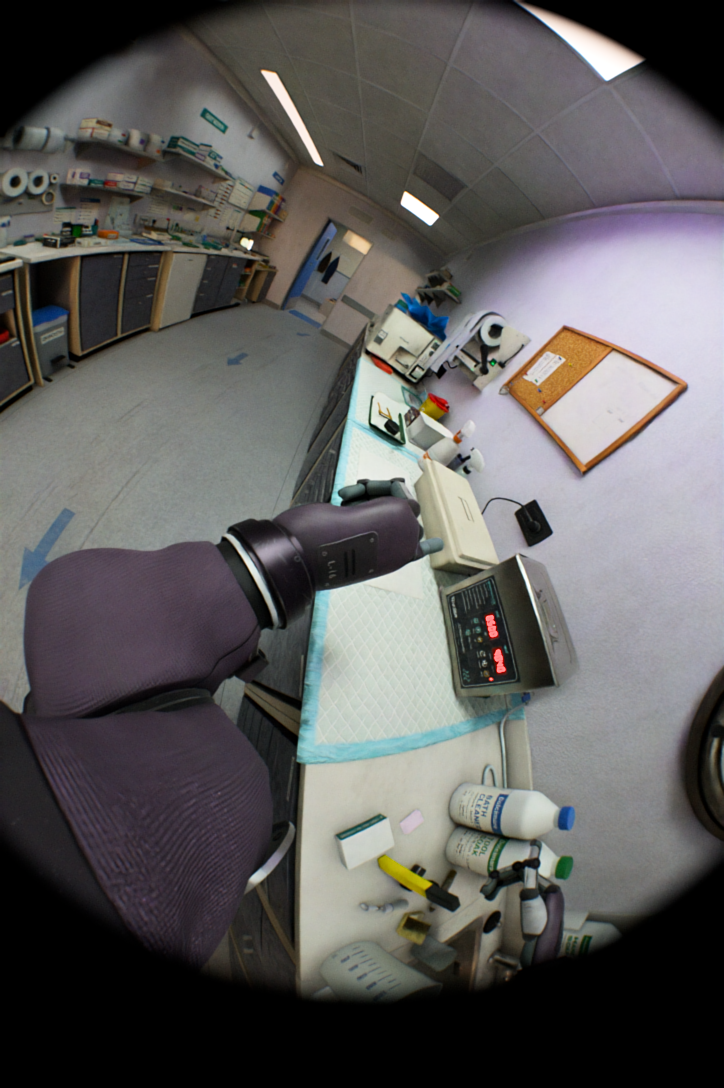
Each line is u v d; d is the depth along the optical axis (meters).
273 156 1.364
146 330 1.572
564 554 0.502
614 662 0.290
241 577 0.094
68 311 0.684
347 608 0.411
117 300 1.001
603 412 0.500
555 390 0.675
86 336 0.910
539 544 0.577
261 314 3.334
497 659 0.364
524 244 1.119
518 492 0.706
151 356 1.480
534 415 0.725
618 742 0.188
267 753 0.324
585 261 0.617
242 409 1.800
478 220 1.540
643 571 0.317
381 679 0.355
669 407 0.328
